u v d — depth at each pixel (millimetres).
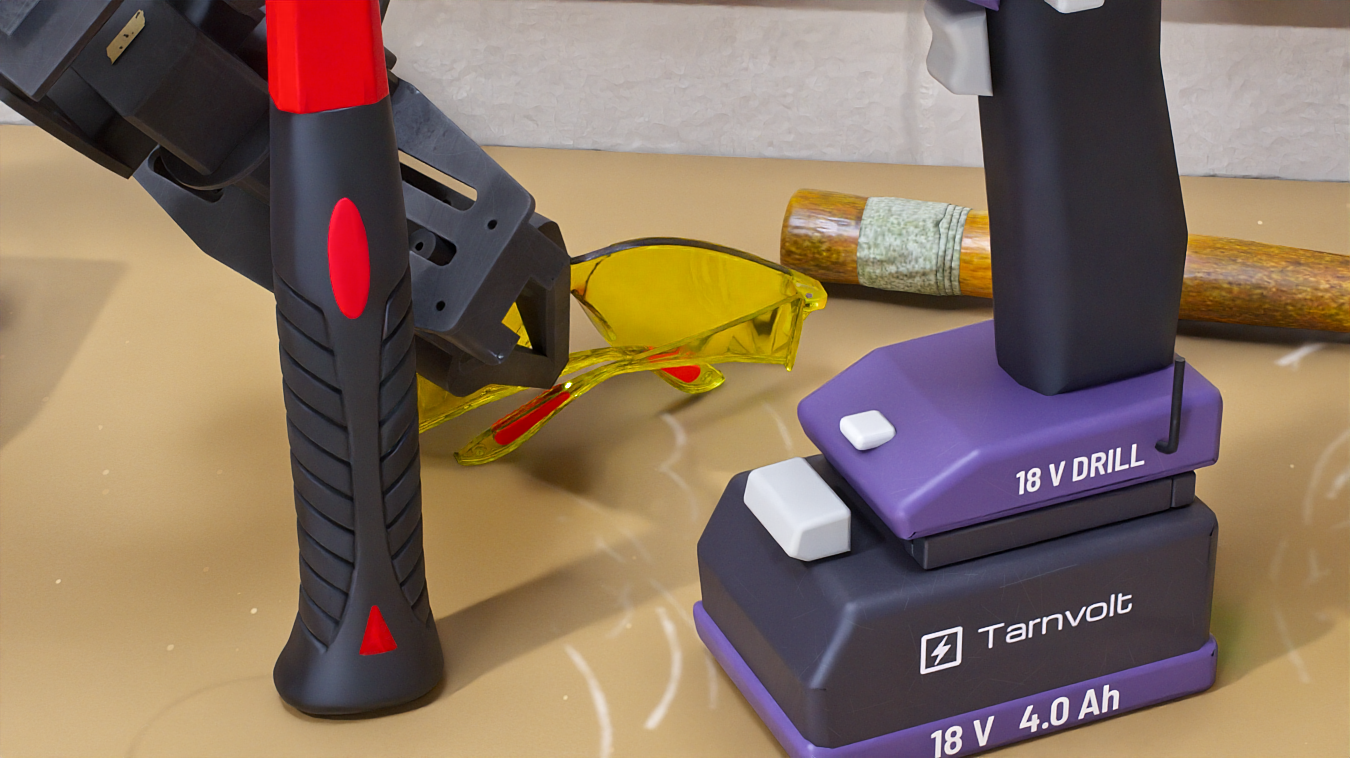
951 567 763
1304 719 798
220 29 781
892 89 1071
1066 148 733
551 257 794
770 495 770
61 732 799
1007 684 779
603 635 834
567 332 883
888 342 972
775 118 1082
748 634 786
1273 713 801
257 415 937
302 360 752
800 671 758
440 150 801
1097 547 772
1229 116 1061
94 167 1087
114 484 904
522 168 1082
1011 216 750
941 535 758
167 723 802
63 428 932
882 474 759
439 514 888
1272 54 1048
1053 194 740
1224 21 1044
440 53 1086
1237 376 951
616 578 858
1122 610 783
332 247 736
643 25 1071
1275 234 1032
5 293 1007
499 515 887
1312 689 809
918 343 795
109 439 926
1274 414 931
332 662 794
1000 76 729
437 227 792
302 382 755
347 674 795
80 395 949
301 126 723
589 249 1029
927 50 1062
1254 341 970
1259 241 1028
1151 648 793
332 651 793
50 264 1024
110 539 879
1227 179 1068
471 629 838
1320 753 786
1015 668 778
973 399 771
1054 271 752
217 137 783
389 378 760
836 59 1068
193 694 813
